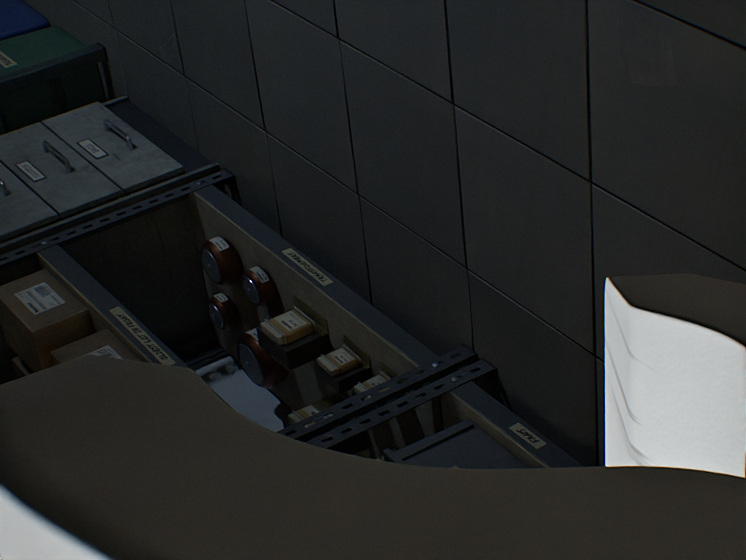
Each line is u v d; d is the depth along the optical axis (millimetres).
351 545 144
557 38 2351
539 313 2719
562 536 143
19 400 195
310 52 3027
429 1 2602
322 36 2961
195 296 3764
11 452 173
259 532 147
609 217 2429
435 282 2989
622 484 152
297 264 3268
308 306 3265
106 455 166
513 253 2709
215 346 3810
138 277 3650
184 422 173
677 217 2288
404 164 2900
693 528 144
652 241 2362
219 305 3593
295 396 3535
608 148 2359
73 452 169
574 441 2800
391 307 3190
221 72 3408
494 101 2564
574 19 2298
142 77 3802
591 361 2643
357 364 3135
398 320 3187
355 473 156
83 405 187
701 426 197
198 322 3804
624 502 148
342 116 3025
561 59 2365
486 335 2908
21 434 179
